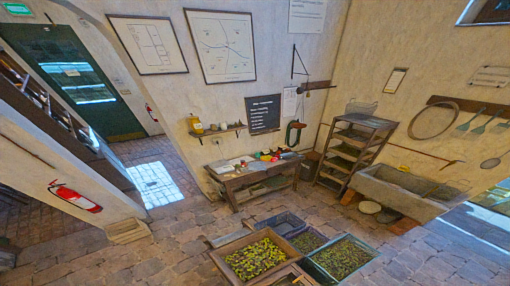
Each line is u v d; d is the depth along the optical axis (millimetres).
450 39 1392
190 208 2849
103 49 3391
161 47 1290
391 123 1938
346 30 1823
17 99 1777
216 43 1422
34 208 2830
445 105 1626
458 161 1823
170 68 1402
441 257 2222
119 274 2039
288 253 1057
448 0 1293
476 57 1357
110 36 1210
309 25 1650
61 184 1590
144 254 2233
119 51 1328
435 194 1863
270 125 2315
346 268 1284
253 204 2925
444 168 1948
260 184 2831
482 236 2471
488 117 1498
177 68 1423
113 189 2112
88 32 3163
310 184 3345
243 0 1316
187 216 2719
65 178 1639
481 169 1733
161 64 1359
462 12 1282
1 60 2126
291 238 1846
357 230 2533
